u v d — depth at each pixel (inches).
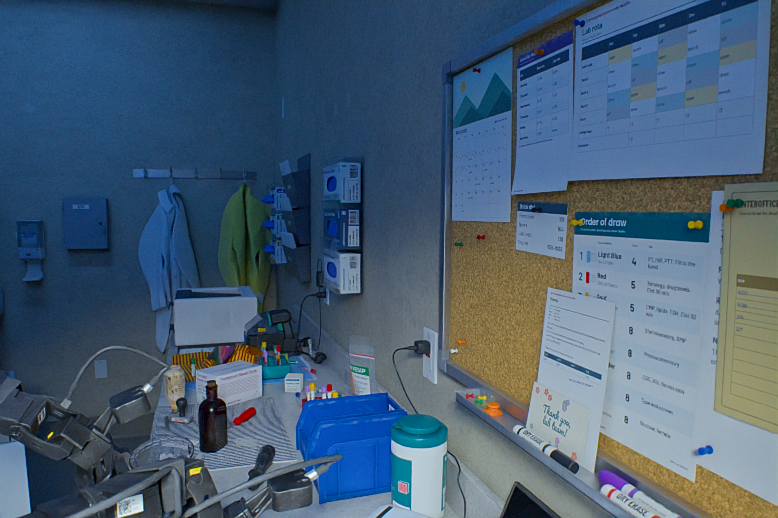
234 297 96.79
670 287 23.25
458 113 41.87
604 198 27.07
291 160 119.37
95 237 129.44
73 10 125.90
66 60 126.44
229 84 138.76
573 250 29.46
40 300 129.12
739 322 20.04
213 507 22.85
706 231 21.47
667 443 23.47
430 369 48.93
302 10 104.50
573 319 29.27
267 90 141.88
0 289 126.13
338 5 78.22
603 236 27.16
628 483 24.44
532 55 32.51
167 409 64.60
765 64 18.81
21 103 124.22
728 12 20.11
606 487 24.23
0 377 27.49
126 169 132.83
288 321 90.08
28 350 129.14
